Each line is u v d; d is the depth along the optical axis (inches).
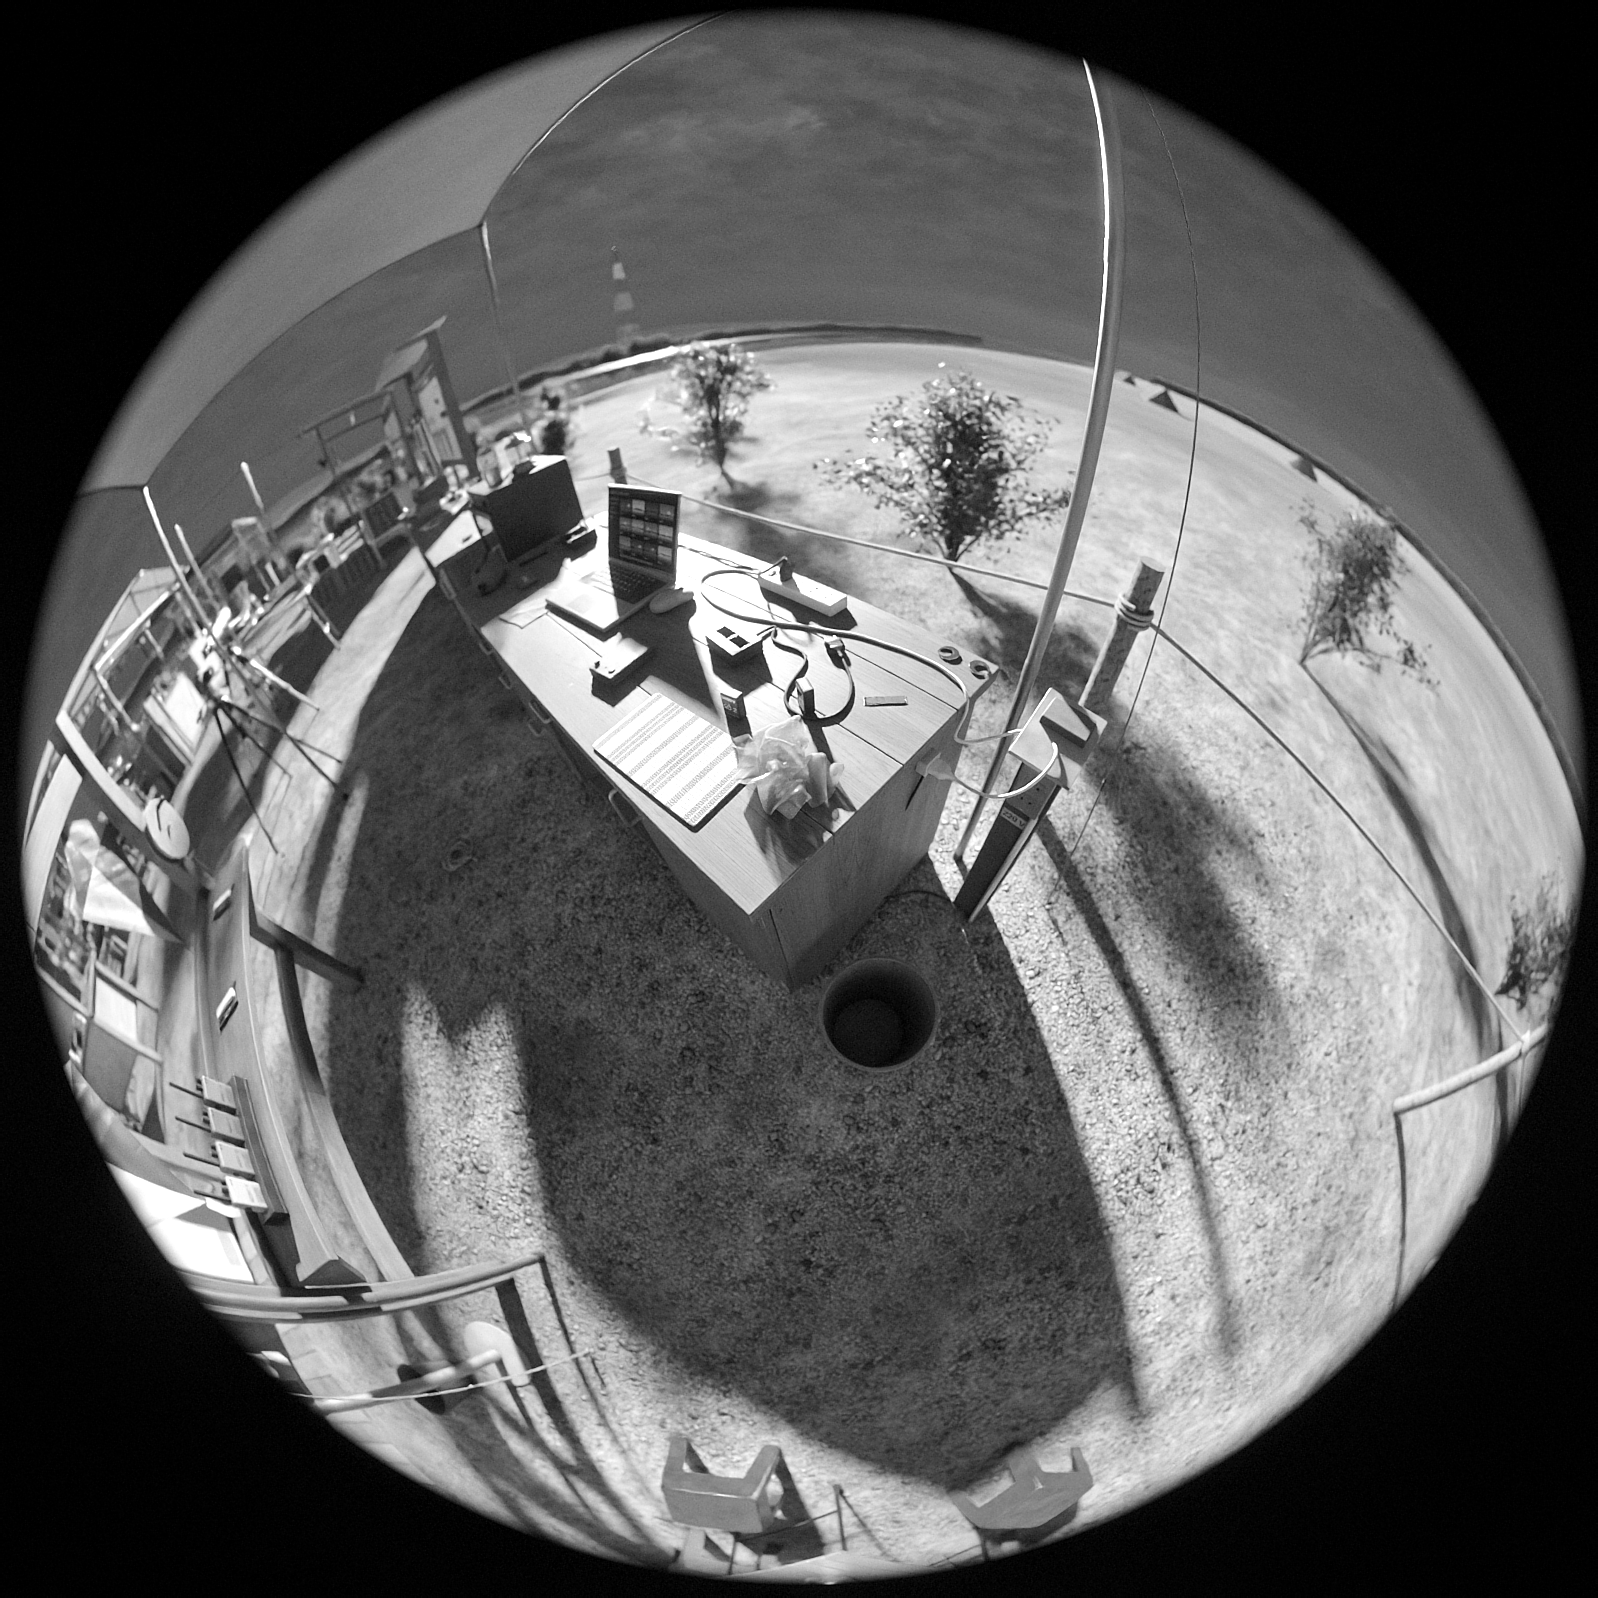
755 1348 26.50
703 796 29.27
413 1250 27.86
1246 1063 37.77
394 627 118.11
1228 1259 21.81
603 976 53.13
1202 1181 30.52
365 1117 38.46
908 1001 44.41
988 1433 14.62
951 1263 31.79
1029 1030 46.38
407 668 99.96
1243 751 67.14
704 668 36.83
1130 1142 36.35
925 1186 37.60
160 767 80.63
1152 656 83.21
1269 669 81.84
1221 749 67.71
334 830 69.00
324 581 152.67
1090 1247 29.69
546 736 71.15
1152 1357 16.00
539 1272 30.31
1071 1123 39.28
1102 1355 19.14
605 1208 36.54
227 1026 17.02
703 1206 37.33
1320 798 59.08
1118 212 6.77
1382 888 45.13
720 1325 28.36
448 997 50.77
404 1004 49.59
